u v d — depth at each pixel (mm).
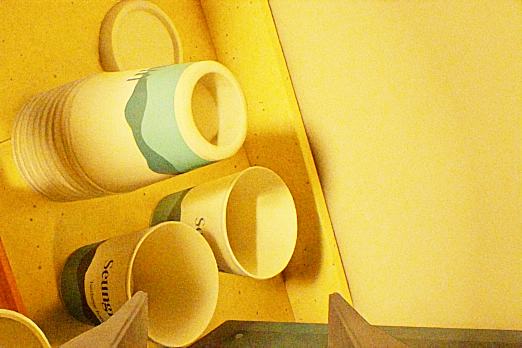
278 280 708
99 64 591
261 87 649
